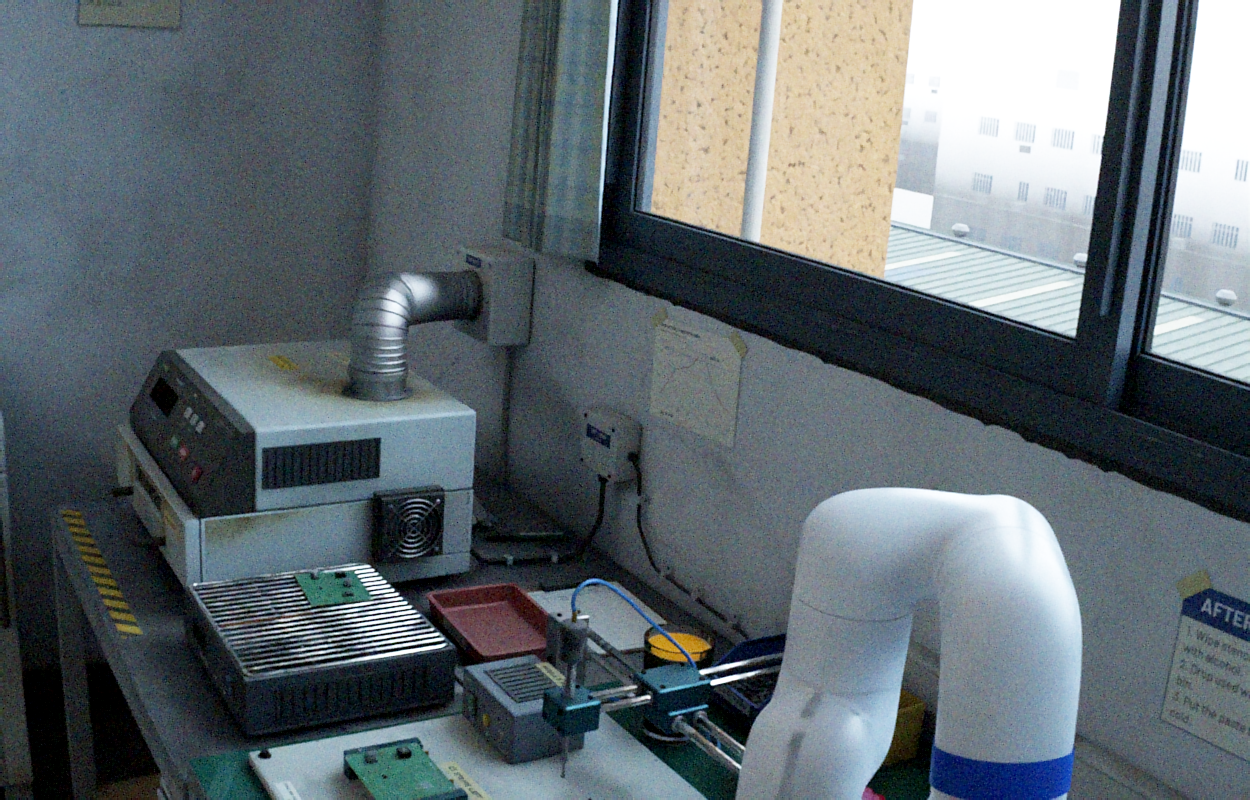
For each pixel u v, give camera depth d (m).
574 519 2.236
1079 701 1.353
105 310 2.663
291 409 1.834
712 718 1.551
